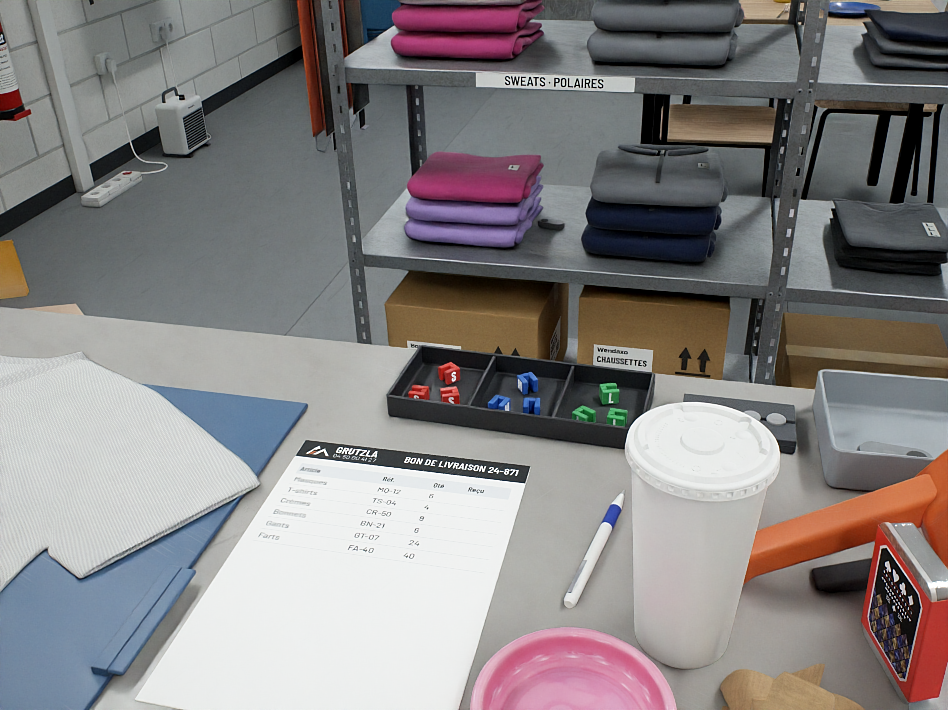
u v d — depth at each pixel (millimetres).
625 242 1963
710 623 604
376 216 3729
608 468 818
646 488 565
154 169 4299
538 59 1859
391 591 696
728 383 930
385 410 907
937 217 1971
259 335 1043
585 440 847
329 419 896
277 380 960
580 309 2059
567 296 2447
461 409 868
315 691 620
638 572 612
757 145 3006
